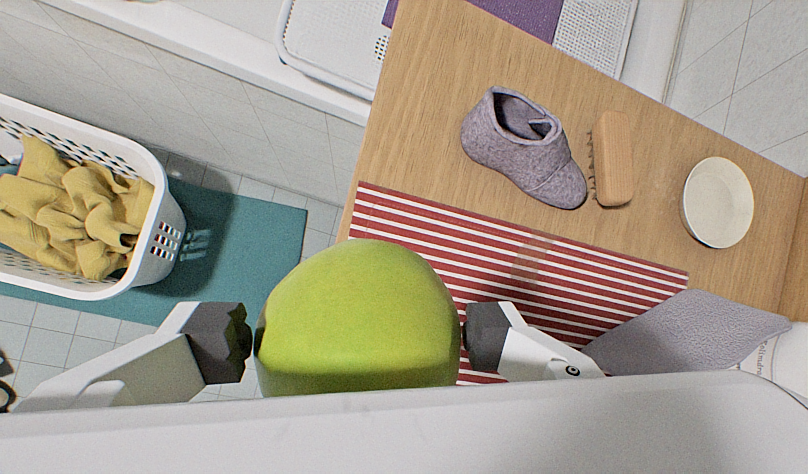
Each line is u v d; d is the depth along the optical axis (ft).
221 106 2.393
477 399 0.212
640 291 1.338
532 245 1.214
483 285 1.171
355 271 0.313
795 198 1.549
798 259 1.505
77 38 2.029
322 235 3.806
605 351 1.211
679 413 0.224
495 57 1.168
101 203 2.926
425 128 1.113
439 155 1.127
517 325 0.339
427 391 0.215
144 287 3.364
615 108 1.295
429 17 1.107
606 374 1.307
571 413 0.211
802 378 1.062
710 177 1.404
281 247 3.682
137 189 3.139
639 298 1.338
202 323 0.283
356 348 0.286
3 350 3.130
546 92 1.220
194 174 3.480
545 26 2.154
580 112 1.257
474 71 1.150
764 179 1.498
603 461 0.186
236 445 0.166
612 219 1.303
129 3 1.759
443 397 0.210
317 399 0.198
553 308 1.242
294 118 2.323
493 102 0.968
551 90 1.225
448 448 0.180
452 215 1.136
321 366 0.285
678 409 0.227
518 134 1.168
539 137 1.157
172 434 0.167
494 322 0.339
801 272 1.483
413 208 1.103
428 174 1.119
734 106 2.042
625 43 2.307
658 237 1.360
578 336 1.272
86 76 2.427
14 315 3.144
